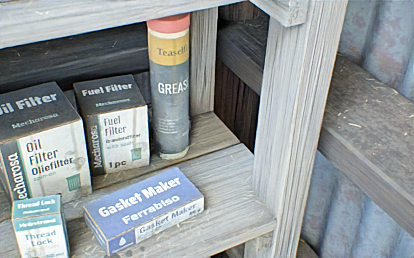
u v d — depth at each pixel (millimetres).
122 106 731
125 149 768
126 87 768
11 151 646
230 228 711
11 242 685
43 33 418
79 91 756
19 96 707
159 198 707
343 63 848
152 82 741
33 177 684
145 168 798
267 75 646
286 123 637
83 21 428
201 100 894
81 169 718
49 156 679
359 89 791
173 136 785
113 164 777
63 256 647
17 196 688
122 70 876
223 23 946
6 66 810
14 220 594
